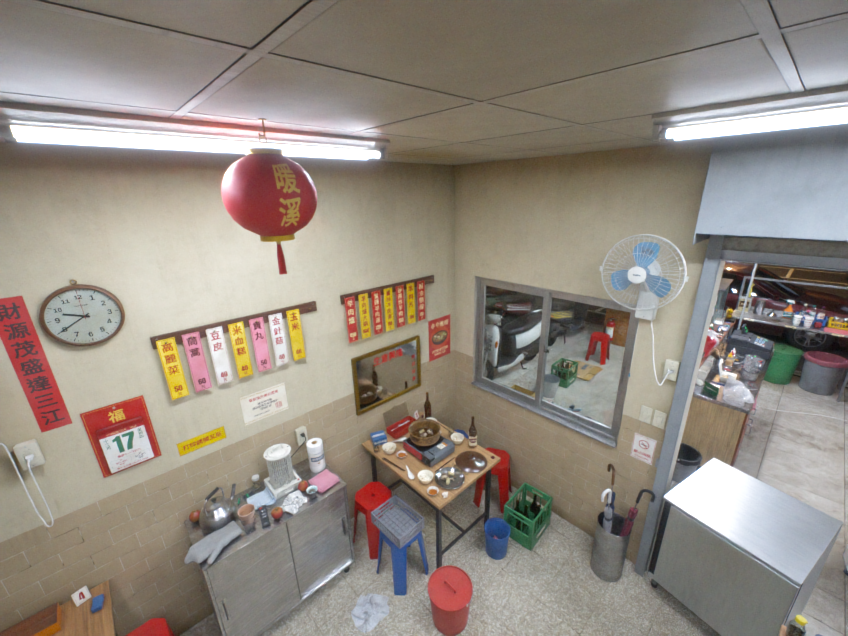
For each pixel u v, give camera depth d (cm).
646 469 261.1
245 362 231.6
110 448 194.5
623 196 230.1
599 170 236.7
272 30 59.1
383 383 319.9
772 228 158.5
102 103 92.9
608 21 54.3
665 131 121.5
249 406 243.4
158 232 189.6
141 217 183.6
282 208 114.0
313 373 271.1
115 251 179.7
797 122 100.0
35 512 181.2
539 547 301.0
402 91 88.7
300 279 247.8
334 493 255.2
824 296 723.3
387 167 274.8
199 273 206.4
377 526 267.0
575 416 302.4
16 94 83.6
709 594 226.5
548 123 135.0
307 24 53.1
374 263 286.3
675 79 83.9
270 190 110.8
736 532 214.7
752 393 358.8
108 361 187.5
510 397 340.3
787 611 193.1
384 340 311.1
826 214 146.2
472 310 347.1
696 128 115.5
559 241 267.9
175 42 58.1
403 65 70.8
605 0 48.3
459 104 103.0
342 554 274.1
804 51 68.1
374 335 302.4
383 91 88.3
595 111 116.2
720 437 353.3
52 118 96.5
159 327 199.2
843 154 139.5
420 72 75.1
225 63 67.7
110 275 180.4
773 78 84.9
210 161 198.1
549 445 318.8
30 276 162.1
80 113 98.4
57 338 169.7
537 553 296.1
